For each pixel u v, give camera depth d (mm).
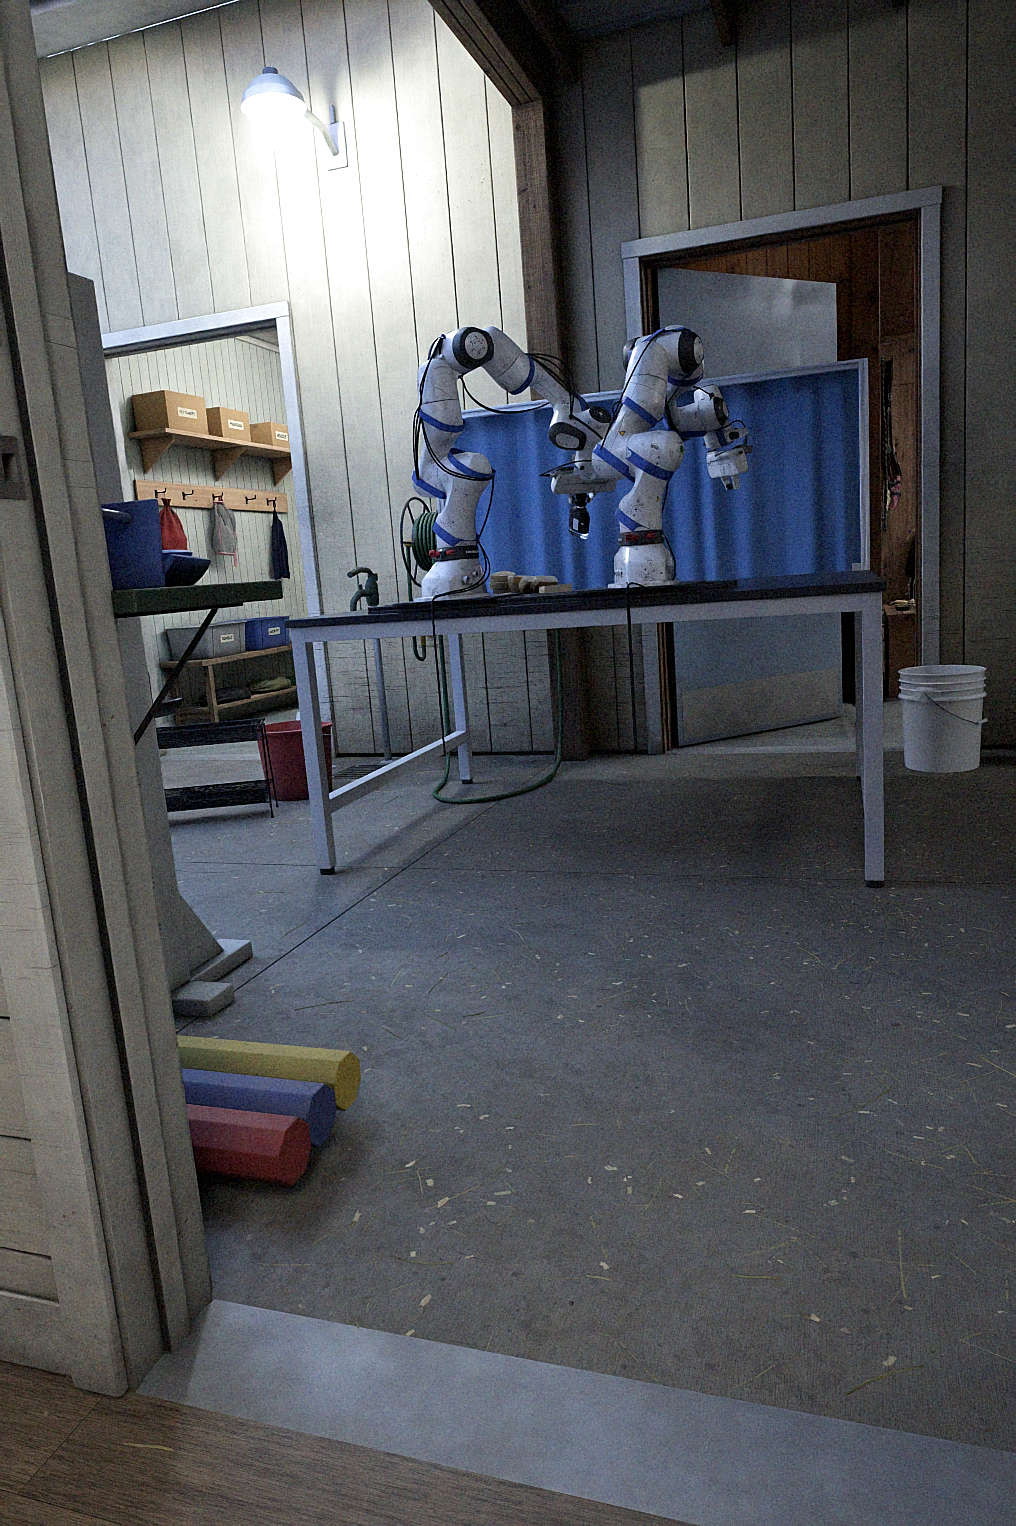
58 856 1011
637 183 4093
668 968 2145
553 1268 1253
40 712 991
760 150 3924
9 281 947
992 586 3960
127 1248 1099
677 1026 1876
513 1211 1371
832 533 3642
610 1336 1136
